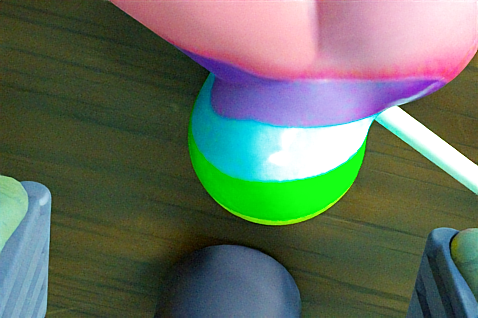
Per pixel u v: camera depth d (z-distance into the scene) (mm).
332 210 217
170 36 170
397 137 208
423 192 214
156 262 226
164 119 208
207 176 182
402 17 160
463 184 192
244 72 170
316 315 231
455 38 164
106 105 208
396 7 159
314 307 230
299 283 227
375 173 212
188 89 205
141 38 200
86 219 222
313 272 225
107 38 200
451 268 92
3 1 198
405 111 205
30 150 214
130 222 221
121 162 214
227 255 217
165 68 203
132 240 224
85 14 198
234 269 213
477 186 190
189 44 169
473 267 90
